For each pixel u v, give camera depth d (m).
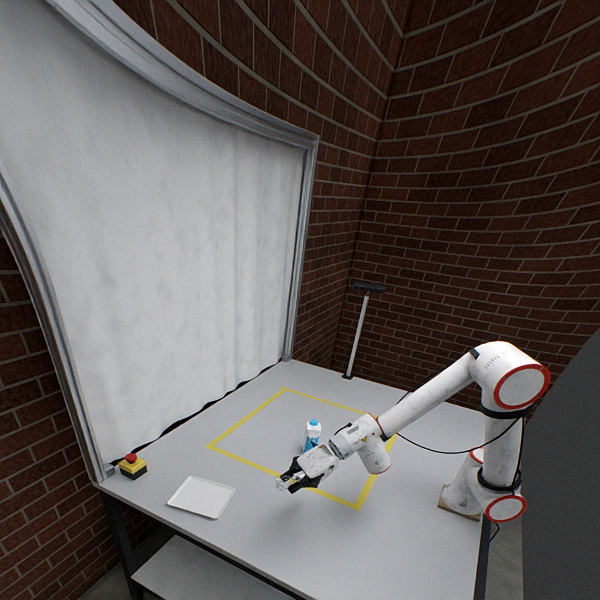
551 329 2.972
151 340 1.340
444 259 3.057
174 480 1.335
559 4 2.514
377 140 2.919
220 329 1.662
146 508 1.212
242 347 1.913
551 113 2.588
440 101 2.726
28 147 0.855
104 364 1.182
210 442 1.548
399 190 2.979
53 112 0.884
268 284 1.897
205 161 1.244
